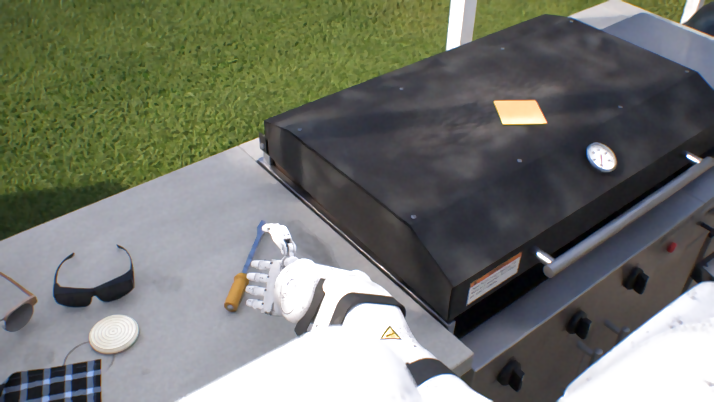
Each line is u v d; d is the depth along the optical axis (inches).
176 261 45.85
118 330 40.53
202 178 53.04
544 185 45.50
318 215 49.93
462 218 42.22
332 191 46.92
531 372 50.96
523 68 56.53
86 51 145.67
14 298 43.01
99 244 47.05
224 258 46.14
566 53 58.81
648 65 57.38
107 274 44.81
